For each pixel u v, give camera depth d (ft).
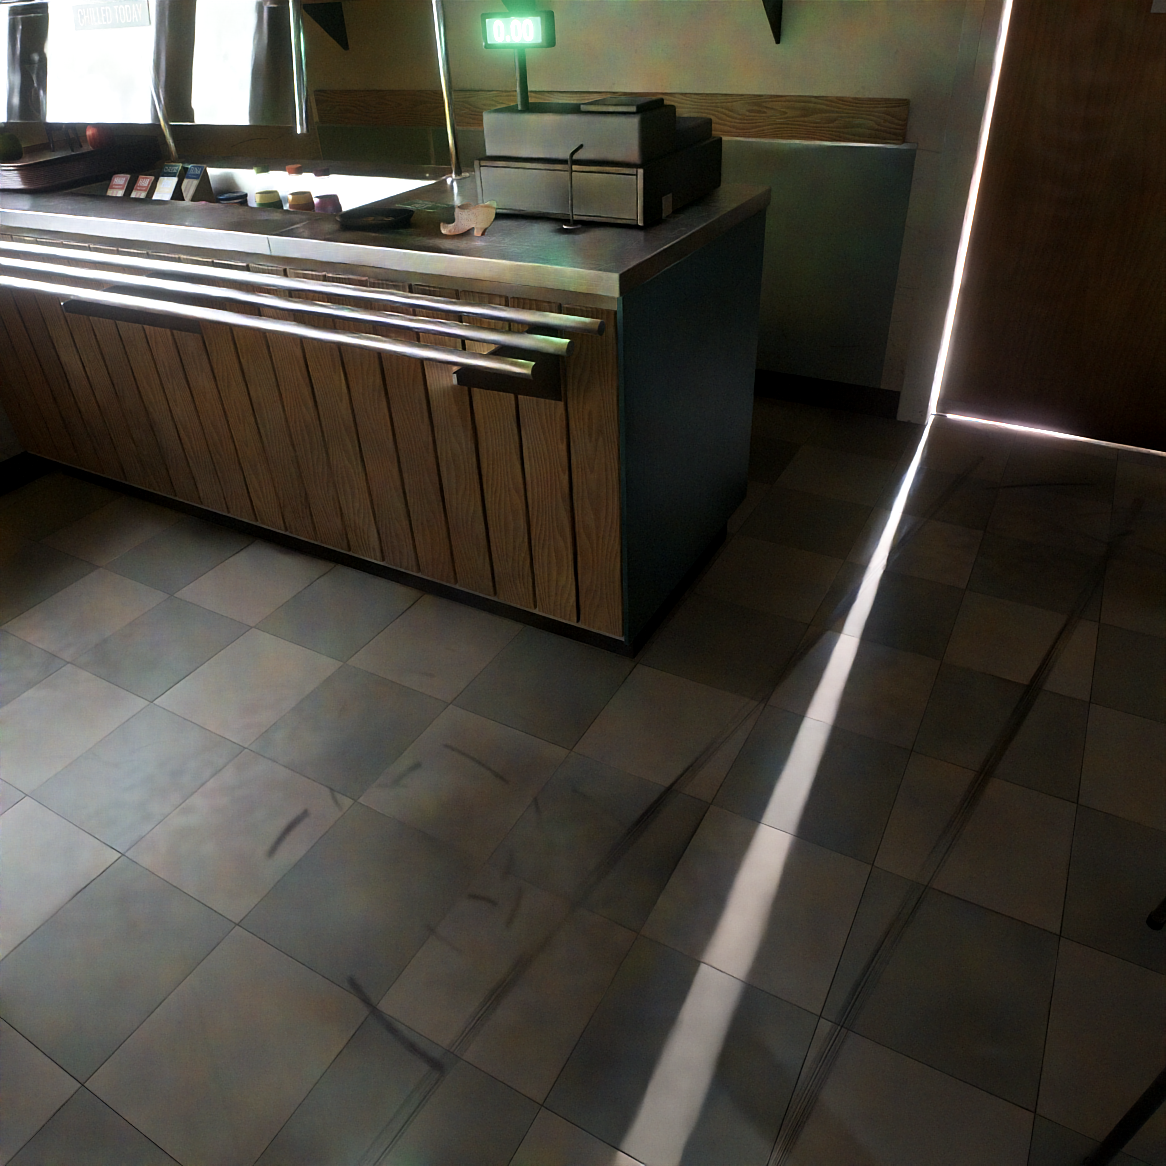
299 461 6.790
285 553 7.929
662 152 5.379
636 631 6.111
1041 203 8.171
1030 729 5.747
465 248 5.090
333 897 4.909
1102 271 8.215
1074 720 5.796
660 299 5.076
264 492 7.248
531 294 4.978
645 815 5.305
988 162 8.210
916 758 5.586
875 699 6.050
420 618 7.038
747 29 8.378
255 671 6.573
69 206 6.838
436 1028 4.264
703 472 6.506
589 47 9.211
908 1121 3.816
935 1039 4.110
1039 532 7.705
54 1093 4.047
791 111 8.492
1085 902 4.673
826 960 4.474
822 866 4.947
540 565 6.064
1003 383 9.214
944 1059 4.030
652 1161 3.734
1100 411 8.879
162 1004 4.408
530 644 6.707
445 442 5.886
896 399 9.596
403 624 6.981
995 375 9.212
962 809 5.232
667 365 5.410
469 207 5.346
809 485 8.563
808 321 9.613
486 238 5.266
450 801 5.456
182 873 5.076
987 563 7.345
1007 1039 4.090
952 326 9.190
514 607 6.866
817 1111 3.872
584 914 4.759
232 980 4.508
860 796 5.352
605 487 5.405
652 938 4.623
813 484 8.576
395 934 4.702
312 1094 4.019
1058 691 6.033
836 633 6.664
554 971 4.490
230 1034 4.268
